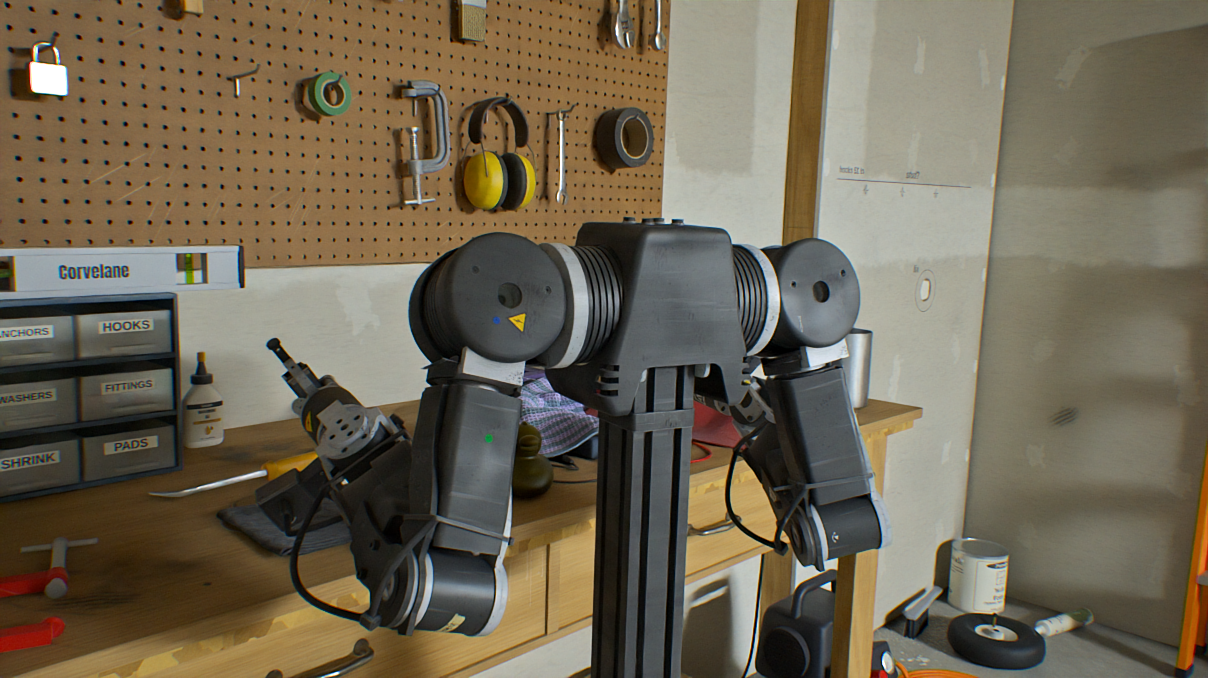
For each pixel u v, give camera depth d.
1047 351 3.133
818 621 2.175
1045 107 3.074
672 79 2.131
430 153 1.665
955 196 2.984
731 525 1.420
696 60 2.182
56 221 1.263
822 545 0.910
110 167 1.301
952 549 3.195
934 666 2.770
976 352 3.251
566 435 1.397
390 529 0.765
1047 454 3.162
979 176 3.089
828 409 0.906
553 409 1.481
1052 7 3.037
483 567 0.734
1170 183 2.863
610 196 1.999
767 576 2.644
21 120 1.221
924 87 2.749
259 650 0.930
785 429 0.920
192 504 1.133
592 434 1.359
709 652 2.520
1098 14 2.953
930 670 2.722
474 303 0.731
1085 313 3.047
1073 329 3.075
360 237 1.587
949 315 3.063
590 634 2.170
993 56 3.046
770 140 2.427
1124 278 2.965
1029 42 3.090
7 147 1.214
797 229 2.485
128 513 1.096
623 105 1.992
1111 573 3.066
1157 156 2.880
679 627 0.893
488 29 1.721
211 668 0.897
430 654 1.083
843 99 2.450
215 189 1.405
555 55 1.842
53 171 1.254
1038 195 3.110
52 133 1.248
